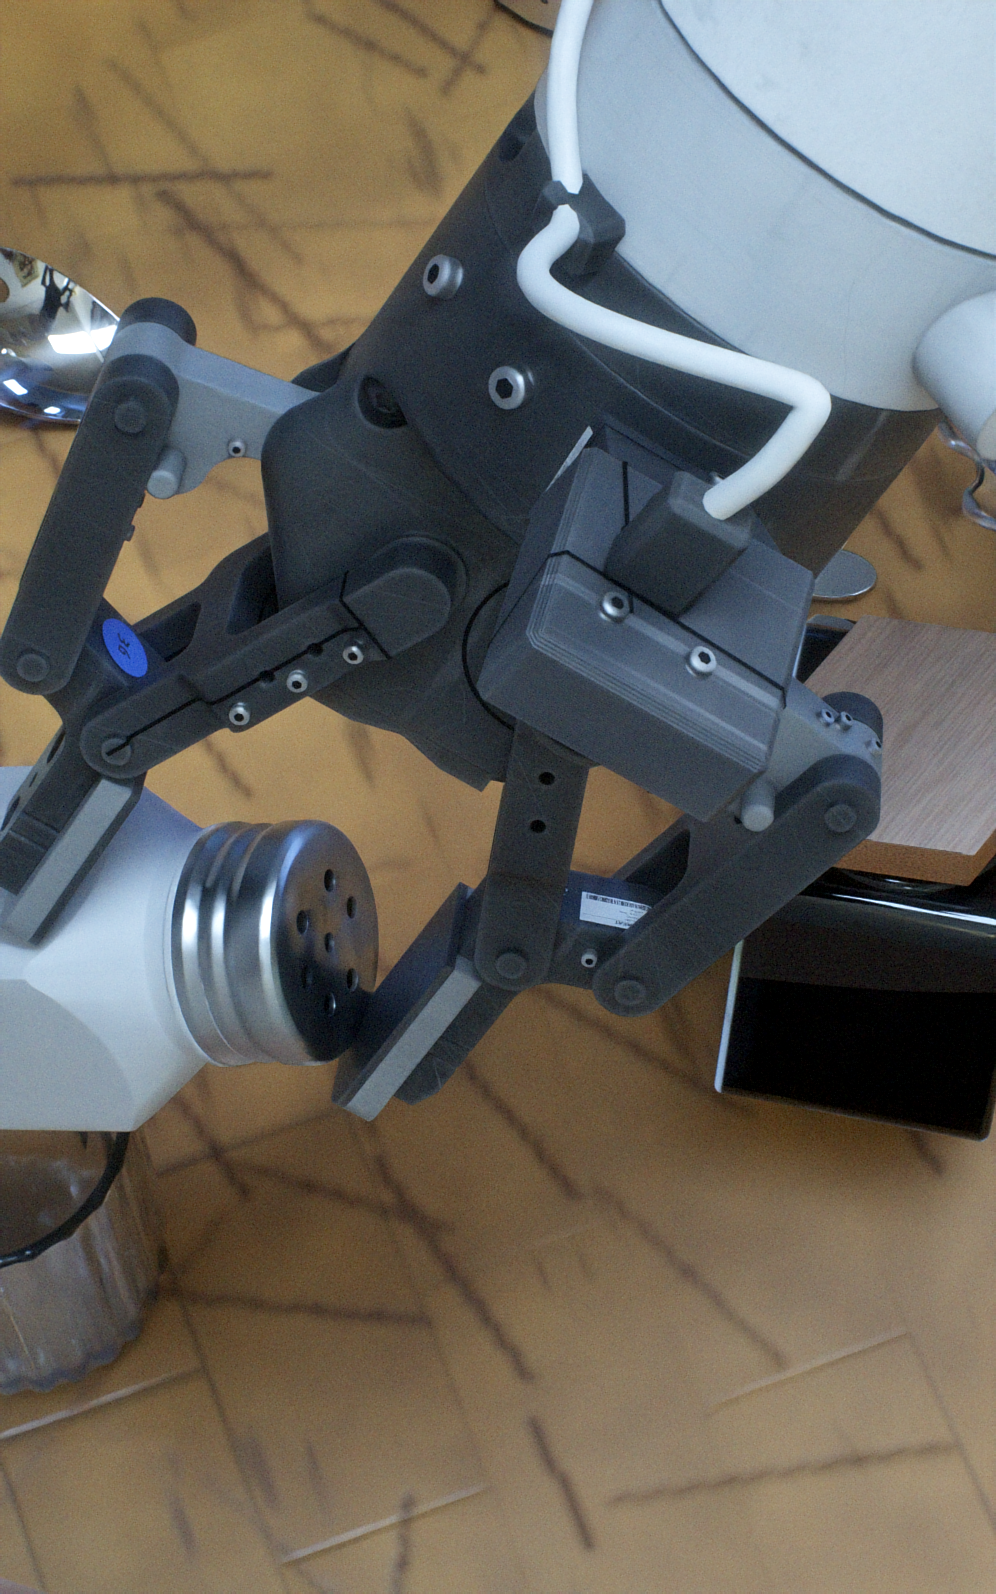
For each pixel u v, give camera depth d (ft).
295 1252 3.009
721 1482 2.929
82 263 3.348
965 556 3.224
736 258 1.853
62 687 2.116
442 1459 2.943
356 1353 2.977
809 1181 3.022
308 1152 3.039
